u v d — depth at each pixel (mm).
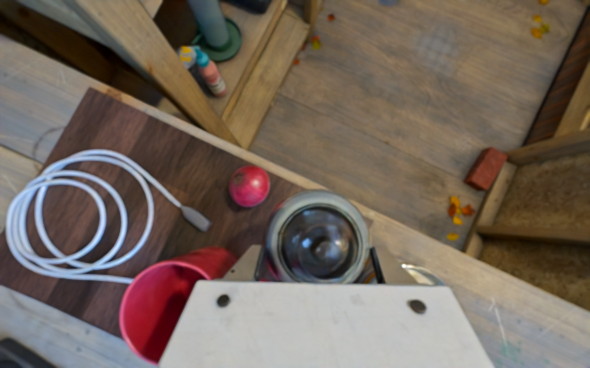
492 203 1107
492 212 1104
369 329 89
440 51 1199
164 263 181
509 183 1118
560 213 856
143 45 342
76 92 292
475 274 280
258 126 1041
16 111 289
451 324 88
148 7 329
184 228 279
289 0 1082
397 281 132
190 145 287
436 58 1196
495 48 1202
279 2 688
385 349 83
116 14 292
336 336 88
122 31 307
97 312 272
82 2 258
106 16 283
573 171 884
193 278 271
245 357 84
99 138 286
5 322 272
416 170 1154
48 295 273
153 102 662
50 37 515
